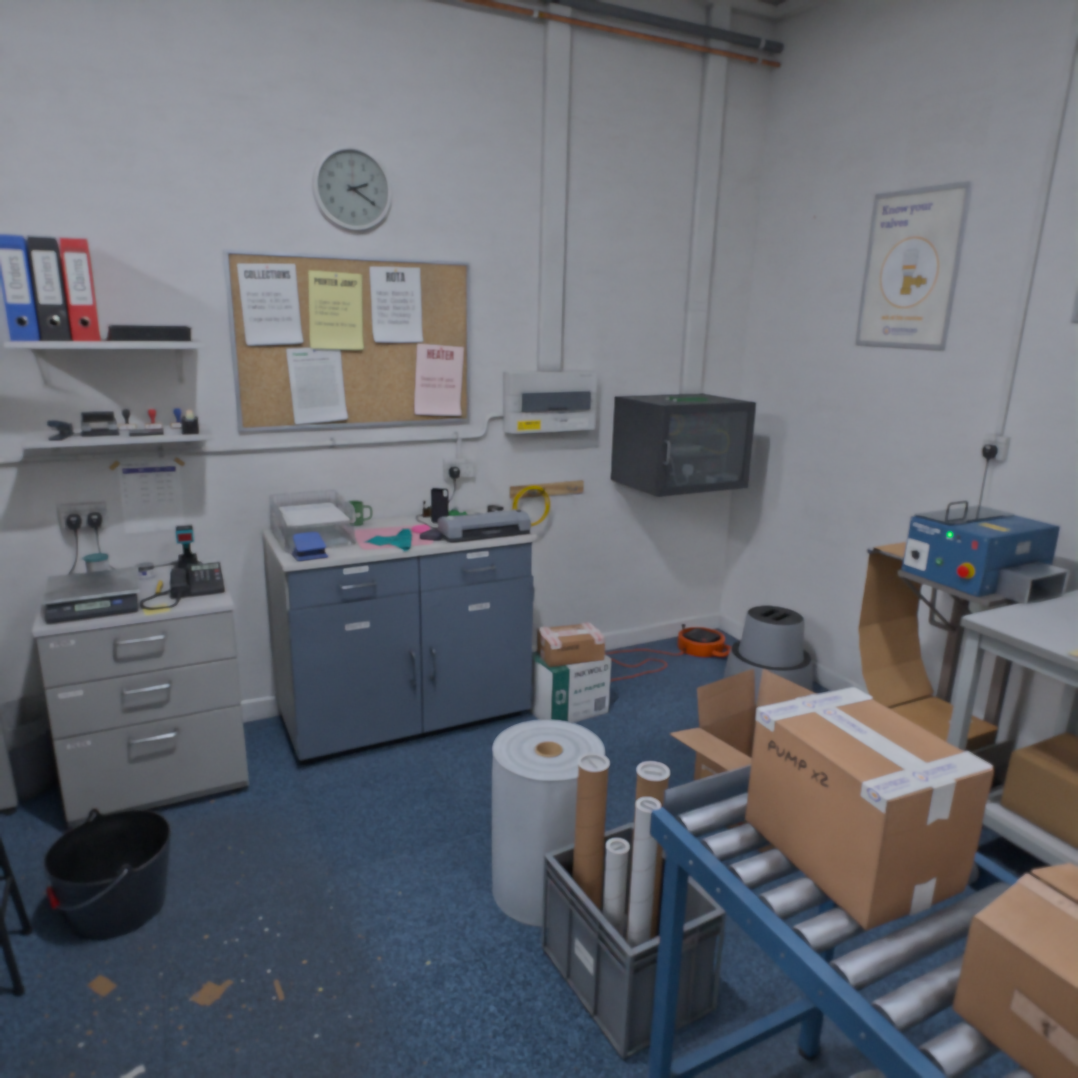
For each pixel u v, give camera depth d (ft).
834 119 11.313
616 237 11.824
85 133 8.588
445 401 11.233
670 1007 5.266
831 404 11.920
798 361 12.422
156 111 8.826
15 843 8.537
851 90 11.003
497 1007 6.679
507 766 7.288
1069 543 9.021
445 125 10.279
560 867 6.849
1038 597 8.206
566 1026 6.518
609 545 13.272
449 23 9.975
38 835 8.673
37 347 8.087
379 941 7.342
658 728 11.229
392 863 8.374
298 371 10.207
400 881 8.115
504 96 10.525
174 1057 6.166
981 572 8.110
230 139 9.222
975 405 9.861
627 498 13.186
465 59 10.176
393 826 8.970
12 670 9.650
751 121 12.358
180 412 9.454
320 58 9.424
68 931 7.368
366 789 9.644
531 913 7.519
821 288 11.854
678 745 10.800
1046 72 8.704
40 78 8.293
